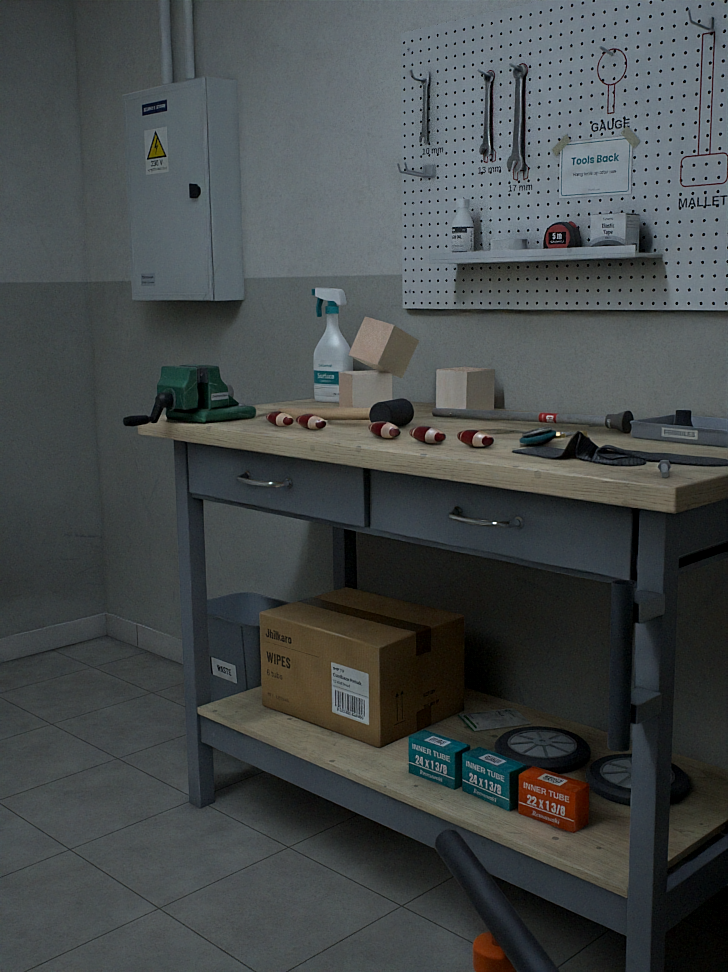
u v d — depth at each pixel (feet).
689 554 5.863
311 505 7.037
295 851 7.765
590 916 5.937
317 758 7.353
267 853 7.744
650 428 6.458
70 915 7.011
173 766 9.174
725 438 6.117
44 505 11.966
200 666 8.261
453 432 6.926
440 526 6.278
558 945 6.620
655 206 7.069
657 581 5.335
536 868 6.161
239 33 9.759
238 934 6.779
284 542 10.250
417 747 7.019
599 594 7.853
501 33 7.724
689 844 6.154
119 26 11.002
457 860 3.412
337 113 9.044
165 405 7.502
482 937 3.228
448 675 7.947
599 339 7.576
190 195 9.778
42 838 8.001
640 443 6.341
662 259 7.084
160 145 10.137
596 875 5.847
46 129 11.487
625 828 6.345
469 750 6.838
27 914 7.030
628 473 5.355
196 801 8.437
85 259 11.971
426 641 7.717
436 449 6.223
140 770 9.107
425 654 7.730
